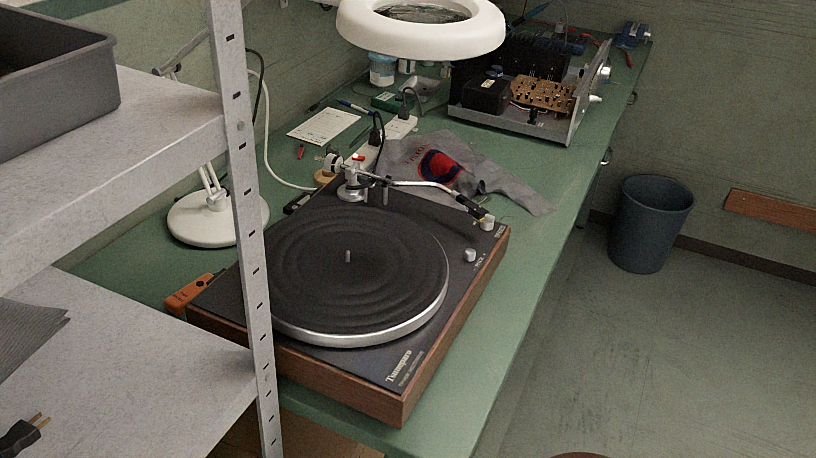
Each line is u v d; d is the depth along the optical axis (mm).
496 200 1258
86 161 461
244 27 1244
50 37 529
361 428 806
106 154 471
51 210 411
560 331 2042
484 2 789
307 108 1559
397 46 691
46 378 719
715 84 2095
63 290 835
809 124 2042
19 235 391
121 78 579
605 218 2524
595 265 2333
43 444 653
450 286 921
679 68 2116
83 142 483
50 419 669
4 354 735
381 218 1001
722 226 2339
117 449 652
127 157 469
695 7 2003
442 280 888
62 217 416
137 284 997
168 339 776
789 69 1984
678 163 2285
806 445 1750
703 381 1910
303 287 858
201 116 530
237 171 575
